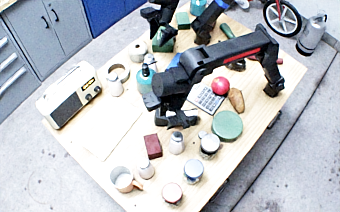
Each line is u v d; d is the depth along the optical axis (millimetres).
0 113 1911
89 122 1056
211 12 1058
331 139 1982
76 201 1751
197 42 1212
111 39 2365
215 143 920
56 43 2005
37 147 1909
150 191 947
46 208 1716
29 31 1697
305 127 2023
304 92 2165
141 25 2443
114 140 1012
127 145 1018
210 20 1086
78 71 973
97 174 967
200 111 1085
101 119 1051
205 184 961
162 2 897
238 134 995
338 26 2192
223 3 1018
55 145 1921
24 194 1748
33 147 1908
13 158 1863
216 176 974
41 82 2162
